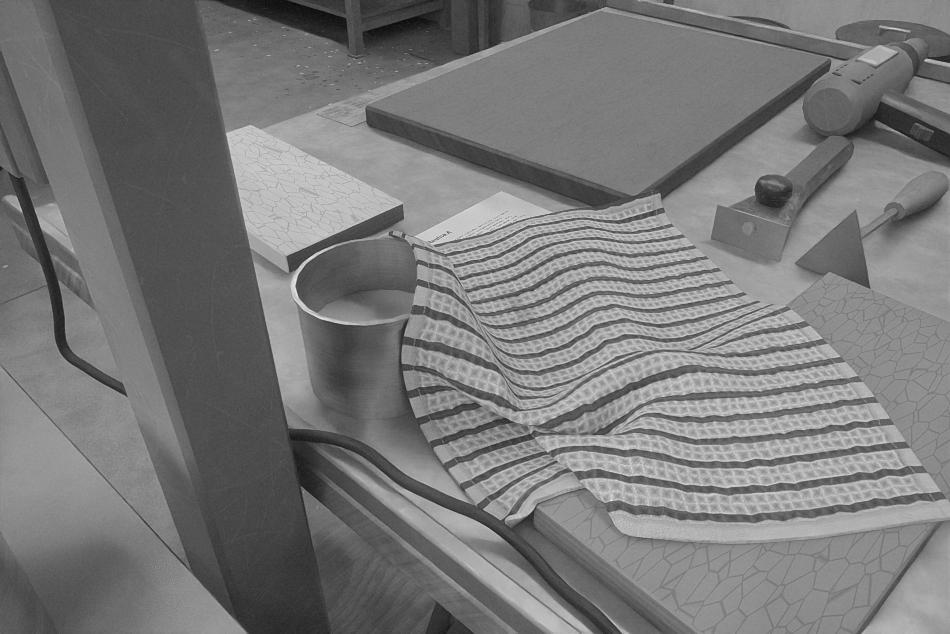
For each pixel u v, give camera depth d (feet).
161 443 1.358
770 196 2.237
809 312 1.900
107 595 1.363
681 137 2.711
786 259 2.226
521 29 12.546
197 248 1.141
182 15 0.987
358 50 12.170
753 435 1.554
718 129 2.764
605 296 1.993
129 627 1.314
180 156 1.063
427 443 1.653
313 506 5.096
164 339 1.162
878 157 2.761
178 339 1.181
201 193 1.110
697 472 1.470
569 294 2.024
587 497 1.441
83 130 0.960
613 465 1.454
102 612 1.337
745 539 1.353
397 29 13.419
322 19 13.918
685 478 1.451
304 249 2.180
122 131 0.990
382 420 1.709
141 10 0.948
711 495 1.428
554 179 2.524
